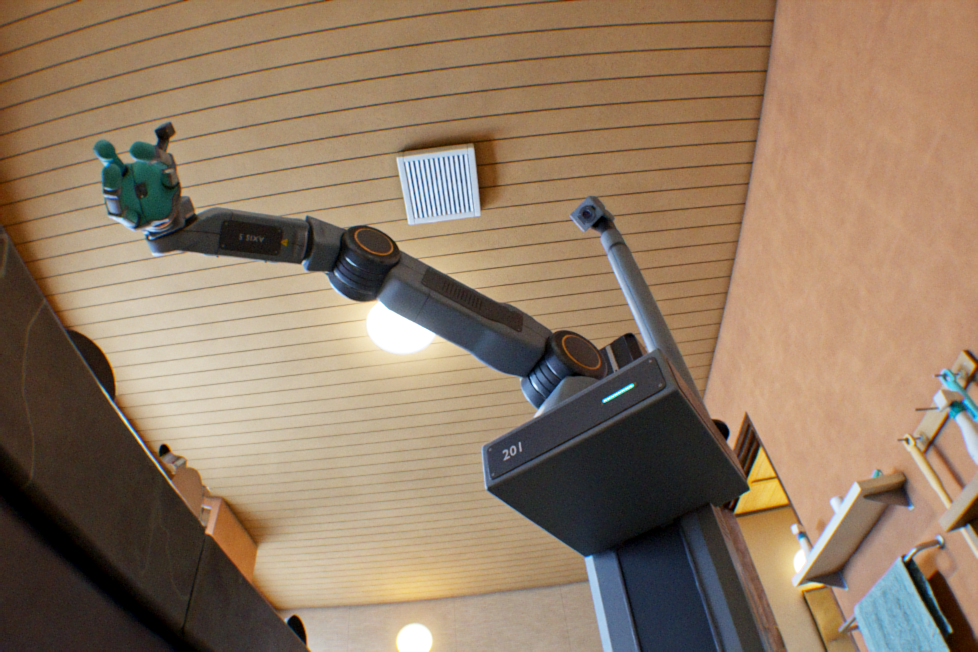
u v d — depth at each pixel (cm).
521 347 95.6
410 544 408.3
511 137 220.3
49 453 17.6
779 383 234.3
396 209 236.8
